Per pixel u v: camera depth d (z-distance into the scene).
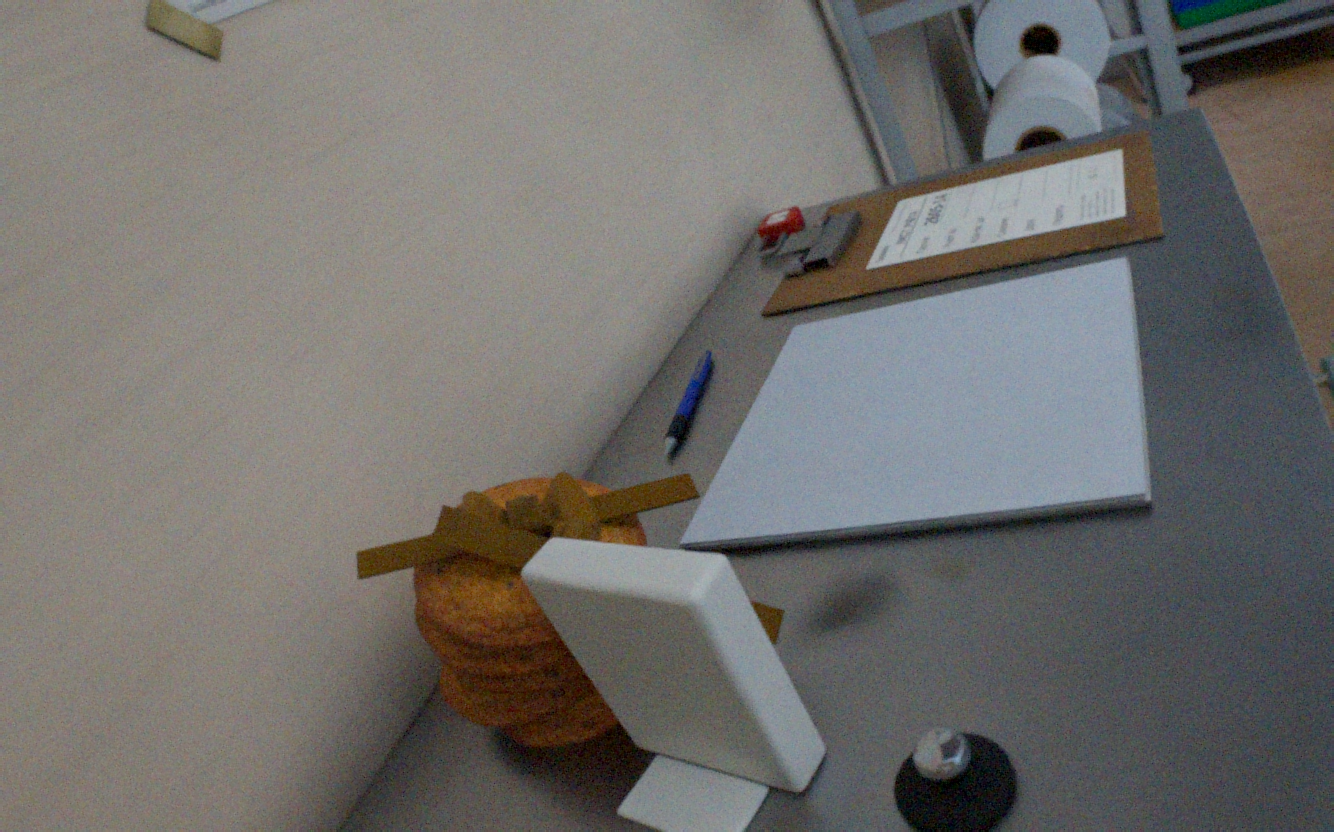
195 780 0.370
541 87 0.673
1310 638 0.284
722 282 0.861
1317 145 2.453
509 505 0.396
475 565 0.388
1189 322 0.476
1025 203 0.705
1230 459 0.375
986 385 0.502
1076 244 0.609
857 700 0.362
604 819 0.363
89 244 0.366
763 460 0.540
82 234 0.363
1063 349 0.497
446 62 0.585
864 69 1.297
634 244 0.752
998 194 0.746
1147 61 2.158
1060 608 0.353
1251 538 0.334
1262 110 2.838
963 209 0.750
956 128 2.016
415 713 0.485
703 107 0.903
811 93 1.190
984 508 0.415
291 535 0.437
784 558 0.465
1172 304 0.499
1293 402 0.385
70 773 0.324
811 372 0.609
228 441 0.415
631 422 0.683
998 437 0.457
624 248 0.738
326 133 0.491
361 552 0.391
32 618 0.323
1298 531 0.325
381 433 0.498
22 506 0.327
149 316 0.387
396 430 0.508
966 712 0.331
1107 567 0.359
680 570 0.301
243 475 0.419
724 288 0.844
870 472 0.482
